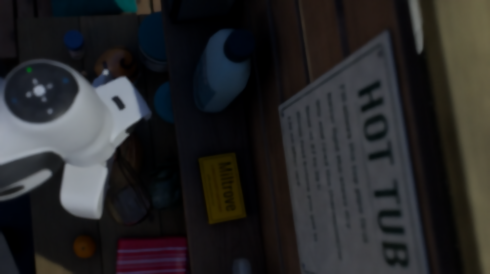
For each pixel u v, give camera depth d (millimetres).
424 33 391
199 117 926
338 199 576
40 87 521
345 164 550
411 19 441
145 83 1314
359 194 525
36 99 516
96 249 1215
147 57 1216
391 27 445
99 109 584
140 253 1222
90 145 615
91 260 1209
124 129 662
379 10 461
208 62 770
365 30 489
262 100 841
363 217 521
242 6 904
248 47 696
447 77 370
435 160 426
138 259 1221
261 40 815
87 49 1277
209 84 780
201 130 923
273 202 845
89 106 552
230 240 907
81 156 626
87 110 549
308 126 643
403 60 434
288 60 703
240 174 929
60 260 1193
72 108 526
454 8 378
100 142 628
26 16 1798
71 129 542
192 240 892
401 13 439
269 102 805
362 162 512
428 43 387
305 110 648
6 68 2061
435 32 378
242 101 950
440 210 421
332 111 569
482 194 361
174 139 1296
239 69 732
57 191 1213
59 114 518
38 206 1198
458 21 377
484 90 374
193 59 939
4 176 541
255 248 916
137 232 1242
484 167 365
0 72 592
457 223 374
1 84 582
